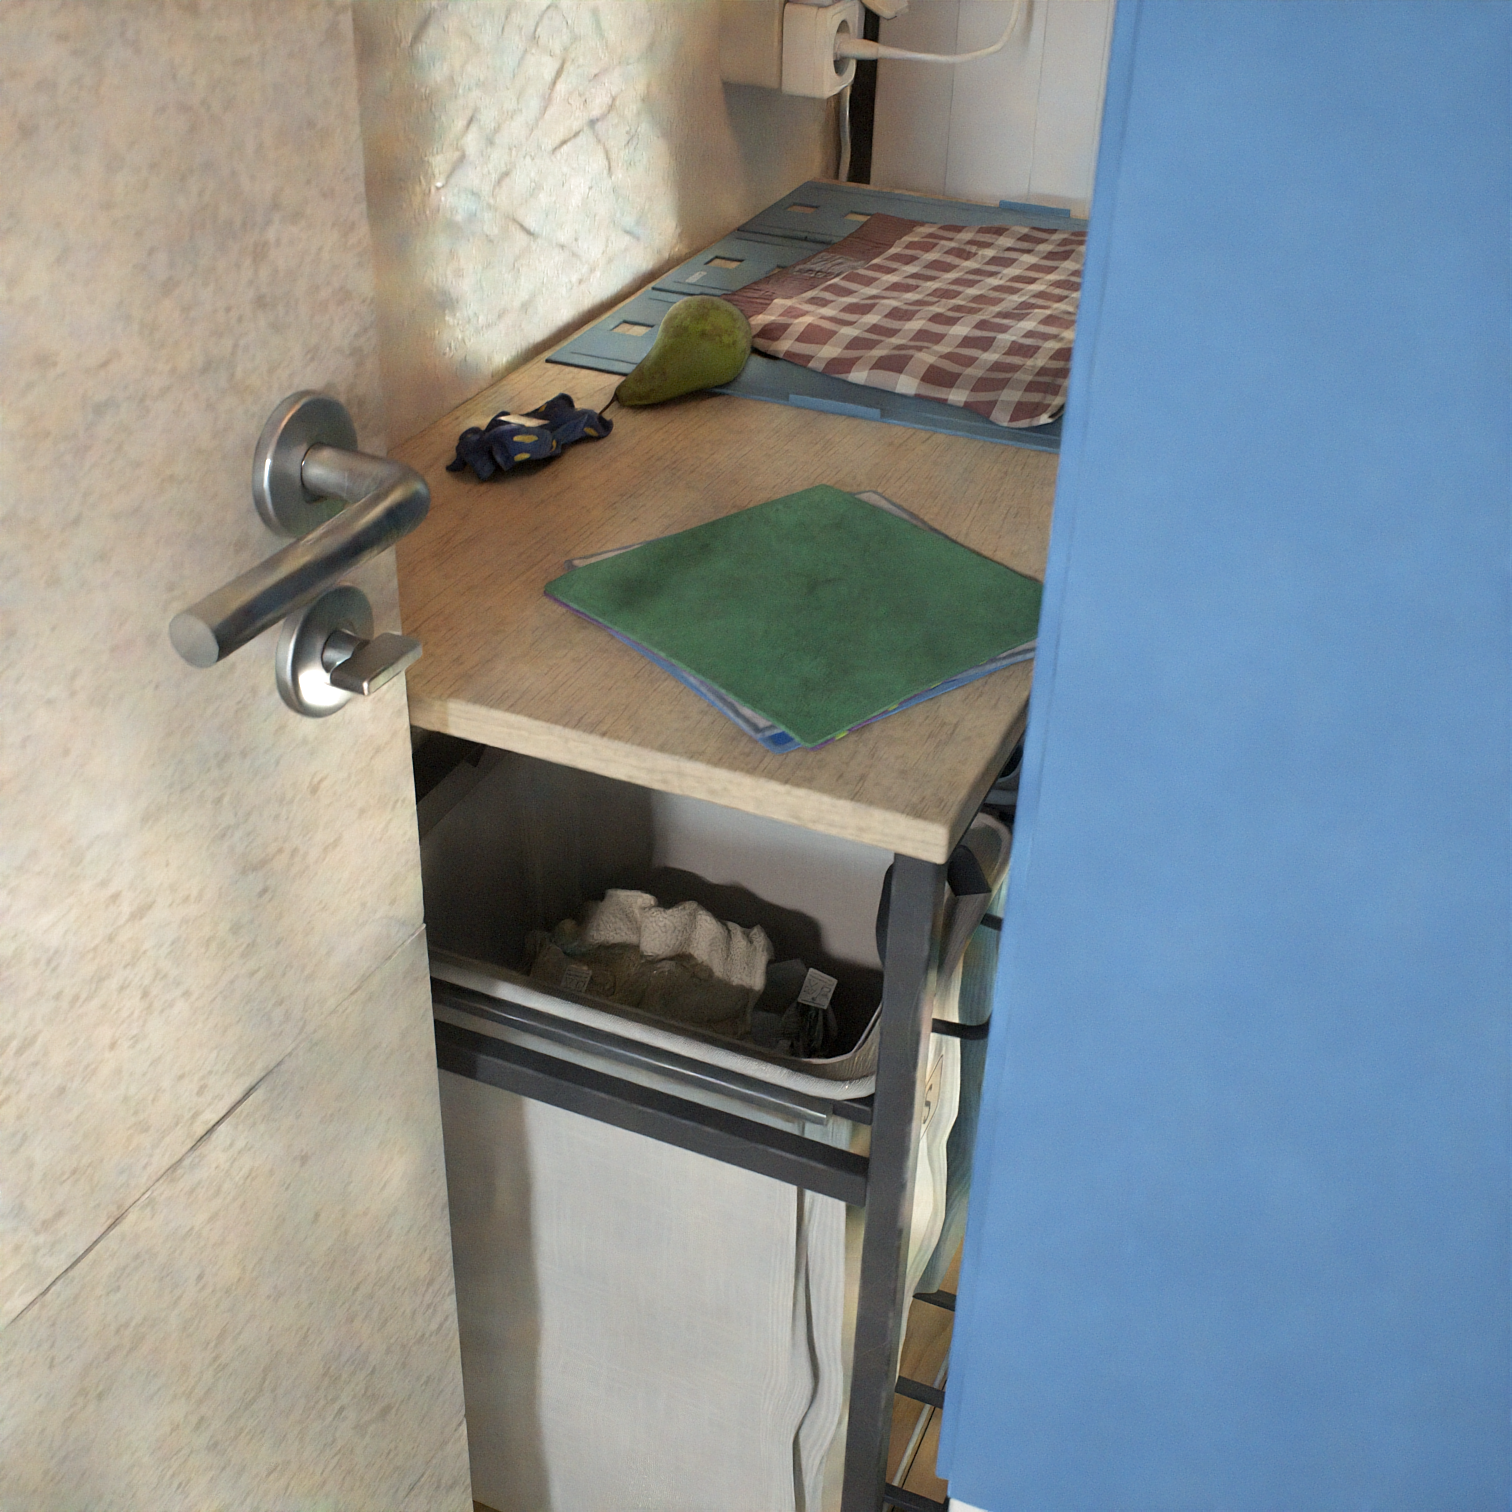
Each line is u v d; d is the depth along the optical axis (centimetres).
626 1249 106.6
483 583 93.4
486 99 111.3
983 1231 55.1
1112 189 39.7
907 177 161.9
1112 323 40.4
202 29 58.6
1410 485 39.6
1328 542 40.9
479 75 110.0
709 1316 106.1
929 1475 153.7
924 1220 120.9
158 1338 74.3
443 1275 97.0
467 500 101.8
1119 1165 51.8
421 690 84.3
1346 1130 48.2
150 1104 70.0
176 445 62.3
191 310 61.3
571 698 84.1
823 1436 108.6
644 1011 96.3
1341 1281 50.7
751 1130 90.9
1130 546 42.8
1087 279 40.8
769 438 110.6
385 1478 96.6
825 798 77.9
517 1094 103.6
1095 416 41.6
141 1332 73.1
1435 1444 52.1
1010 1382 57.8
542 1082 94.1
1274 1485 55.4
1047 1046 50.8
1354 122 36.6
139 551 61.9
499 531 98.6
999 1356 57.4
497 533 98.4
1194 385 40.4
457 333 114.3
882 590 92.7
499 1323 115.7
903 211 151.3
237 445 65.2
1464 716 41.6
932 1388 147.1
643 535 98.7
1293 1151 49.2
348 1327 88.8
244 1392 81.4
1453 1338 50.1
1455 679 41.2
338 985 80.3
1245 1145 49.7
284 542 69.1
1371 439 39.4
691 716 83.0
